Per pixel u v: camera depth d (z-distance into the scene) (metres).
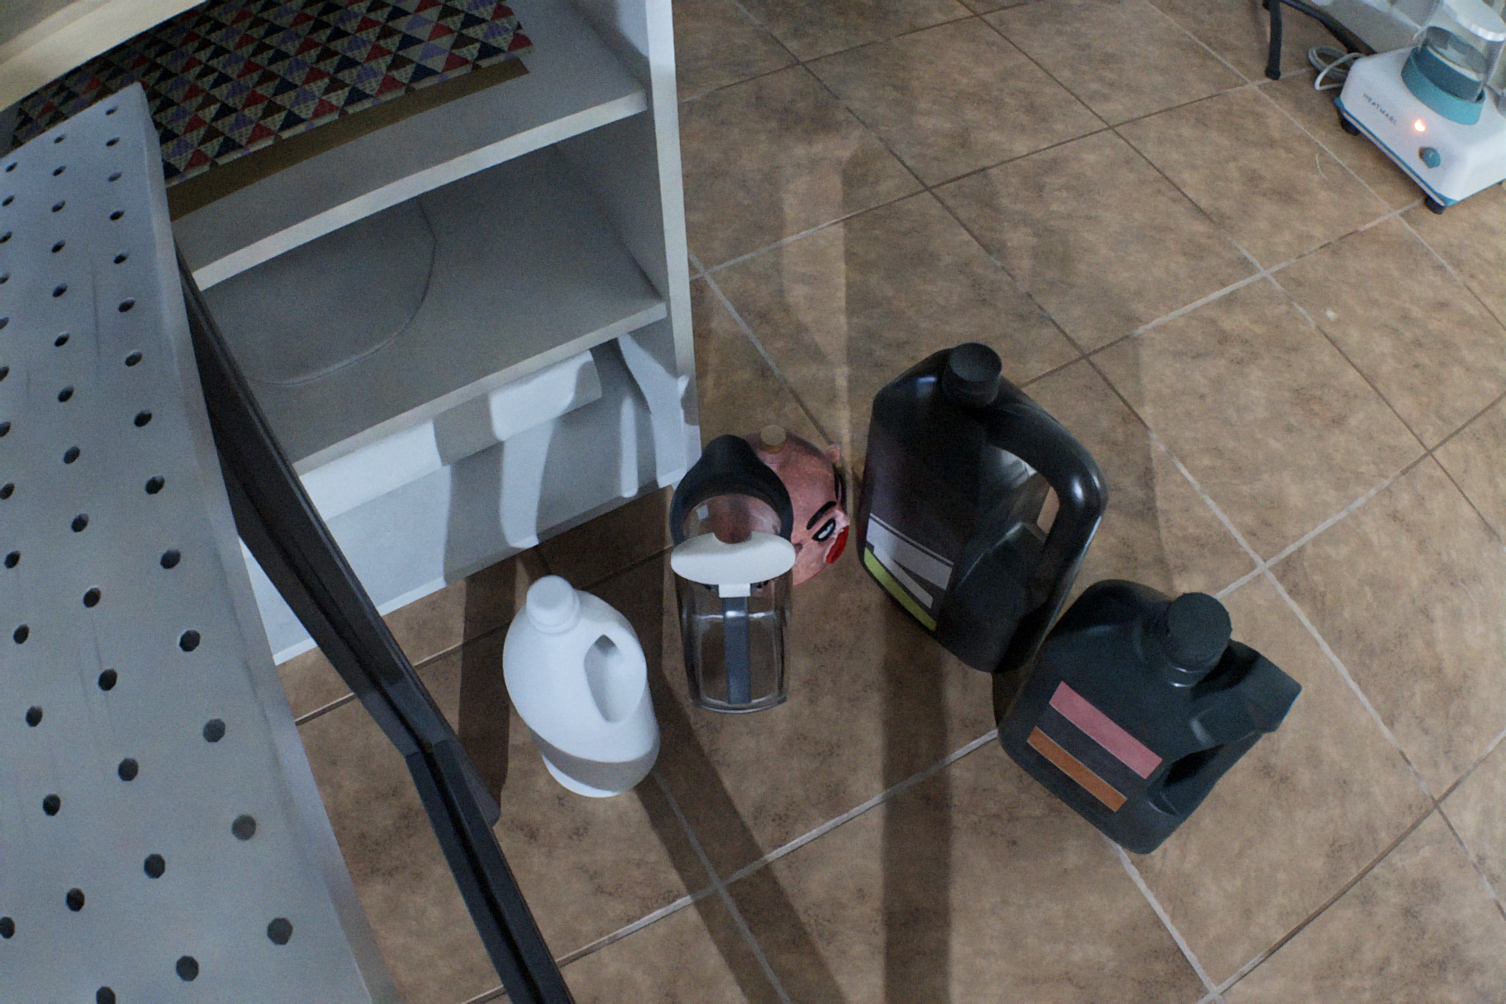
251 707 0.236
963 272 1.387
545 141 0.734
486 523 1.079
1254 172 1.517
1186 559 1.165
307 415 0.868
